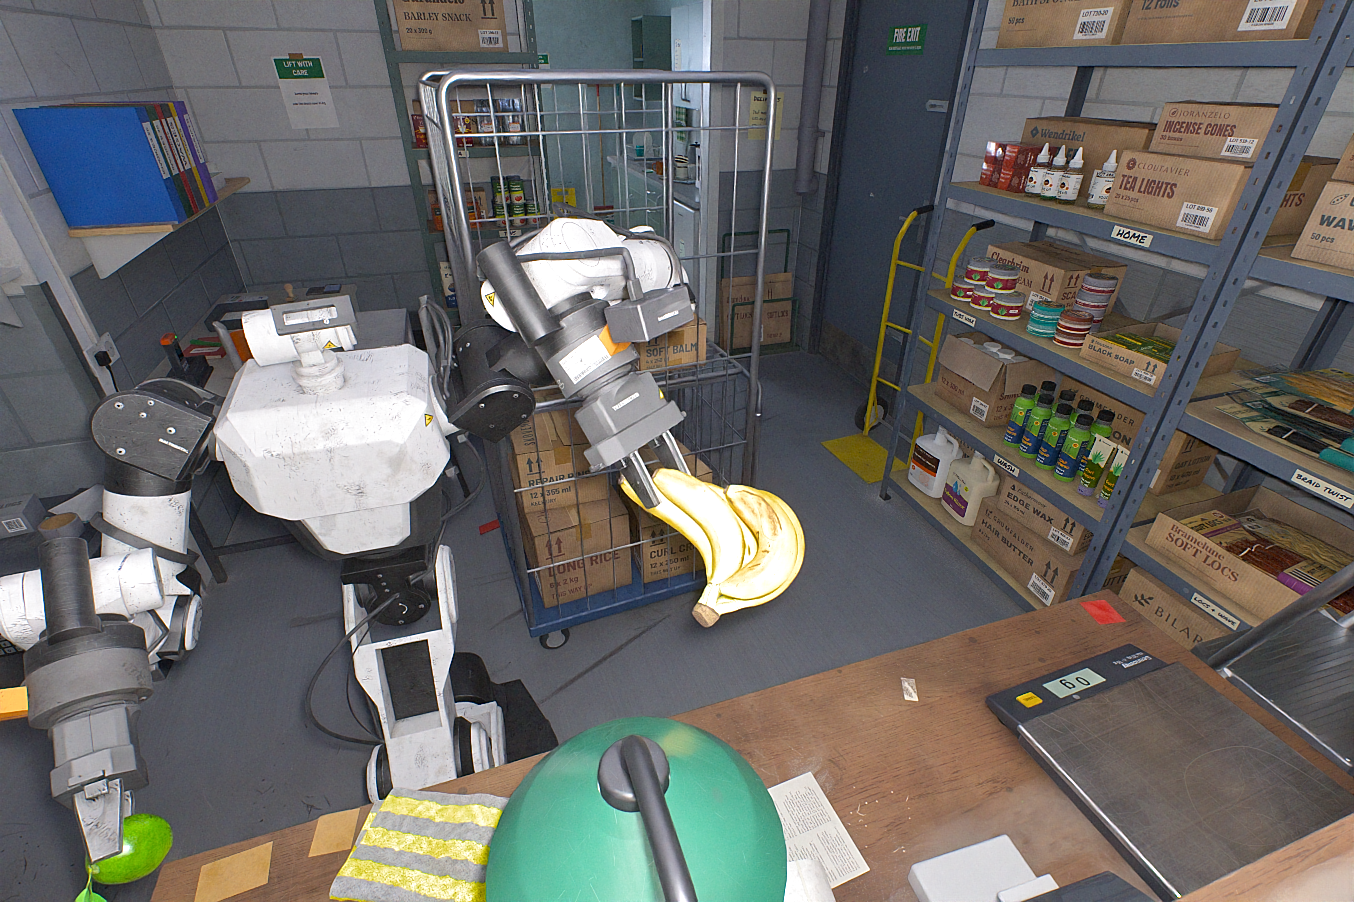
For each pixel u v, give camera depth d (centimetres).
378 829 74.1
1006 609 230.3
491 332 95.1
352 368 88.8
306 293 299.7
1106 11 163.9
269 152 310.0
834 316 405.8
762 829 40.7
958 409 244.3
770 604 231.8
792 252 426.6
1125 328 188.5
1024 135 211.7
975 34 197.3
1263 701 105.8
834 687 92.5
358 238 340.5
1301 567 151.5
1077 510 190.9
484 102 303.8
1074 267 207.2
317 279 344.0
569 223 61.6
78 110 178.9
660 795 32.3
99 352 192.8
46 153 181.3
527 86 329.6
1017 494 220.0
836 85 354.4
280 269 335.9
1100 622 103.6
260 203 319.1
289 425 81.1
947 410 243.9
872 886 70.1
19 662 184.1
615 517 200.0
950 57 280.3
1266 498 181.2
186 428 81.0
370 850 72.0
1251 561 156.8
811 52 351.1
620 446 61.8
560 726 188.6
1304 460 137.5
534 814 39.7
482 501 285.6
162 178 192.2
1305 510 172.7
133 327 218.7
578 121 668.9
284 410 81.1
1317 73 123.3
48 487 200.0
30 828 162.6
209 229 299.9
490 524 249.4
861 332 380.1
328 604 230.6
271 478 82.3
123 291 216.1
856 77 344.8
